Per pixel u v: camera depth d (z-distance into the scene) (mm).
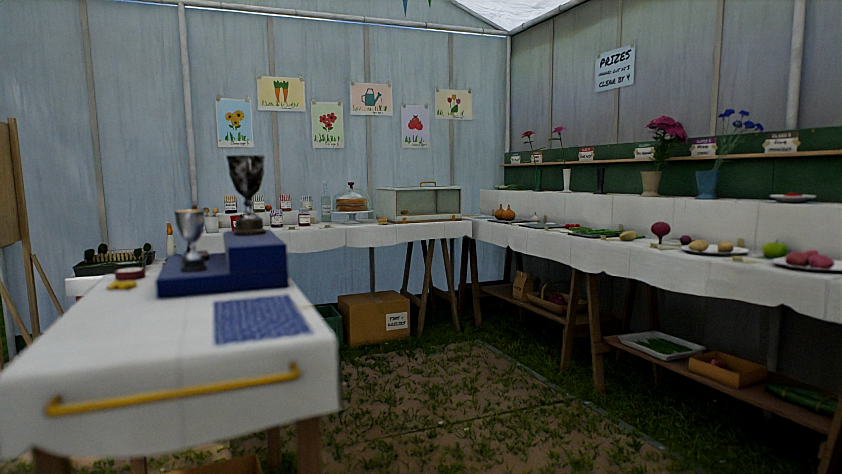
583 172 3052
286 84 3334
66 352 910
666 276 1936
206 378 889
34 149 2893
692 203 2133
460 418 2235
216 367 895
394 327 3261
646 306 2797
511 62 3882
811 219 1711
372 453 1961
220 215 3043
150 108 3074
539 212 3142
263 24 3252
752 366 1954
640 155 2637
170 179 3162
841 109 1881
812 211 1708
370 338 3209
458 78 3769
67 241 3008
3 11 2772
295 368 911
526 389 2522
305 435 1004
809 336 2034
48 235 2965
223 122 3225
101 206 3041
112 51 2977
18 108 2843
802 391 1733
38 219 2937
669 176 2480
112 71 2987
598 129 3068
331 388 976
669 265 1925
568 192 2964
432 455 1944
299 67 3359
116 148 3038
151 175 3117
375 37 3513
